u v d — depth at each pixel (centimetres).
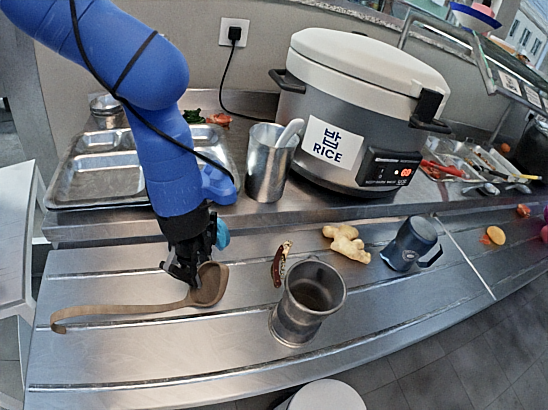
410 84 47.2
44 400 29.3
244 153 75.3
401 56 52.7
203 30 74.8
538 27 97.2
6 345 92.8
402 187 79.0
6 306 35.9
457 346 140.4
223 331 45.3
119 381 35.2
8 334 96.7
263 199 61.4
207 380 38.7
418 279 61.3
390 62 47.5
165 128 29.2
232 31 74.6
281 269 56.4
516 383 123.1
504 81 58.8
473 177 102.8
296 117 62.5
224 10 72.0
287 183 69.1
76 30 17.1
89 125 73.9
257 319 48.1
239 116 91.6
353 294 55.5
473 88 117.1
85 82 73.2
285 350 44.8
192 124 73.9
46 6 14.8
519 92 62.1
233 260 56.1
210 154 65.6
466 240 76.0
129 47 20.6
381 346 47.7
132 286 47.4
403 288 58.7
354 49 48.6
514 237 83.8
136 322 42.6
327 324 49.7
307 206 64.2
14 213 48.9
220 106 92.1
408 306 55.3
